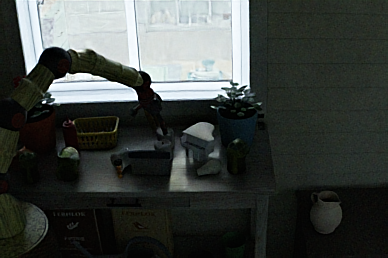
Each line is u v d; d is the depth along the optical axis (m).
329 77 2.410
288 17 2.285
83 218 2.514
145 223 2.518
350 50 2.342
